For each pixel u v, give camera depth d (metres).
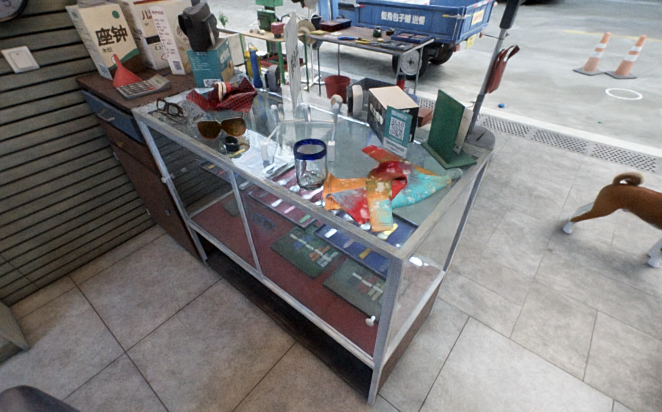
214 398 1.306
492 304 1.624
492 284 1.716
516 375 1.364
